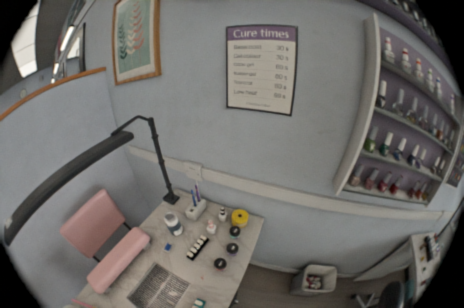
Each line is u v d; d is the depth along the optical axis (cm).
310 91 34.3
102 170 77.4
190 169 65.1
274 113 41.2
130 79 55.2
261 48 33.1
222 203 73.0
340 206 43.8
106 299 21.6
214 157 59.8
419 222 23.6
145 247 45.6
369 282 51.8
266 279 87.8
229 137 52.4
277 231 68.0
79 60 68.9
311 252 67.3
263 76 37.1
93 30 50.6
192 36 38.3
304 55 30.1
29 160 25.9
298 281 68.9
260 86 38.9
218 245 51.3
